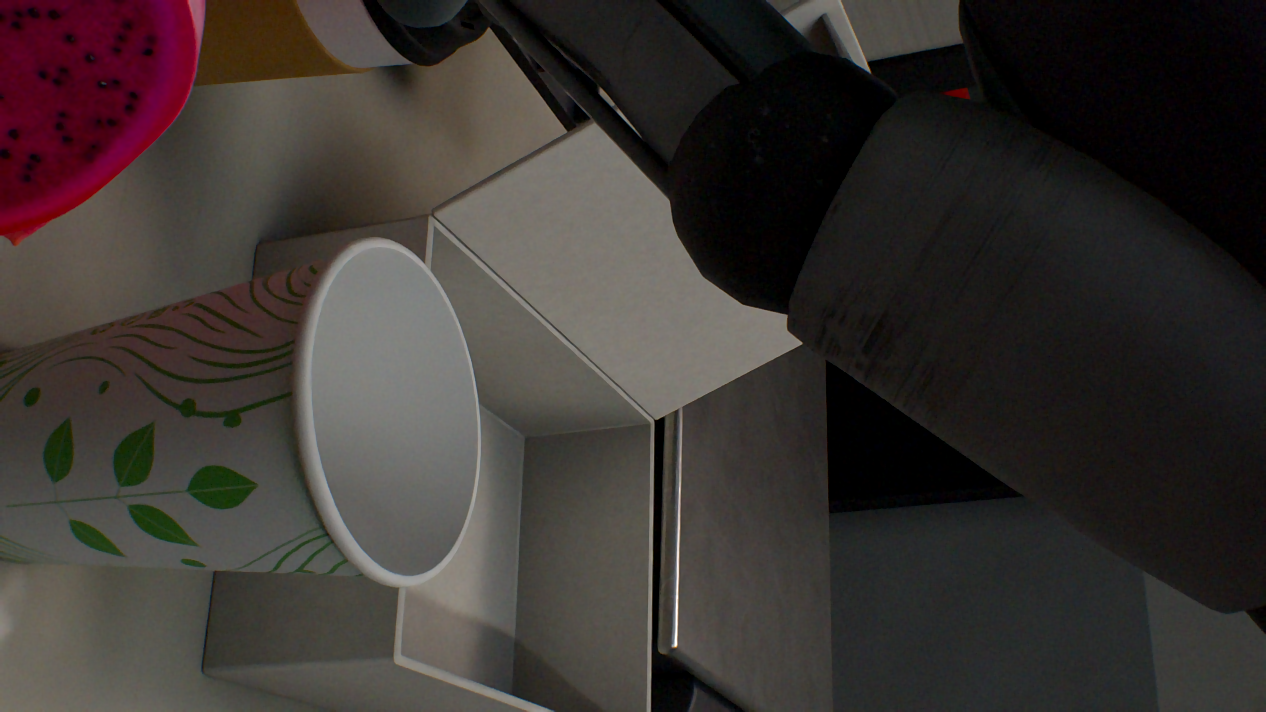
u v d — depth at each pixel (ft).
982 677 6.864
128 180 1.395
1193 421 0.340
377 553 1.156
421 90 1.989
